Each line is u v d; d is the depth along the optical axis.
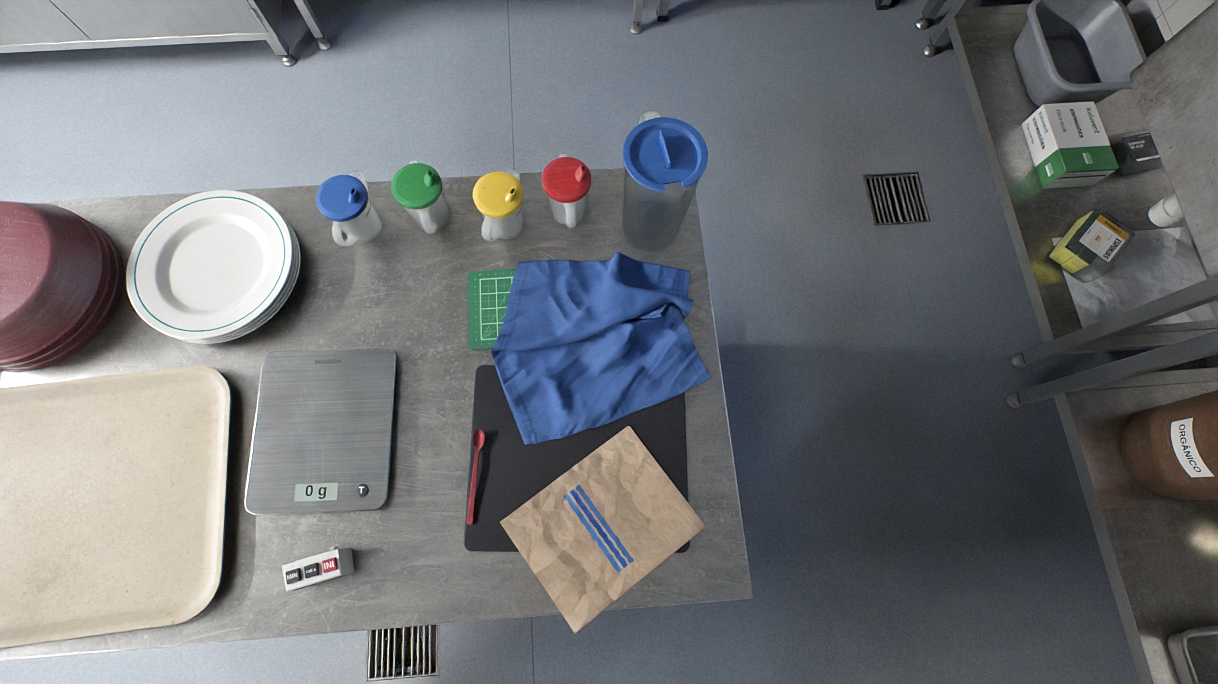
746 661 1.583
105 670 1.558
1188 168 1.310
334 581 0.811
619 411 0.876
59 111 2.054
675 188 0.995
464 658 1.577
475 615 0.801
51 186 1.969
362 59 2.133
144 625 0.774
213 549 0.813
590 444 0.866
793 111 2.091
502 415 0.877
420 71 2.121
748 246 1.937
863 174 2.021
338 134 2.041
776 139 2.057
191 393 0.878
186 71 2.109
